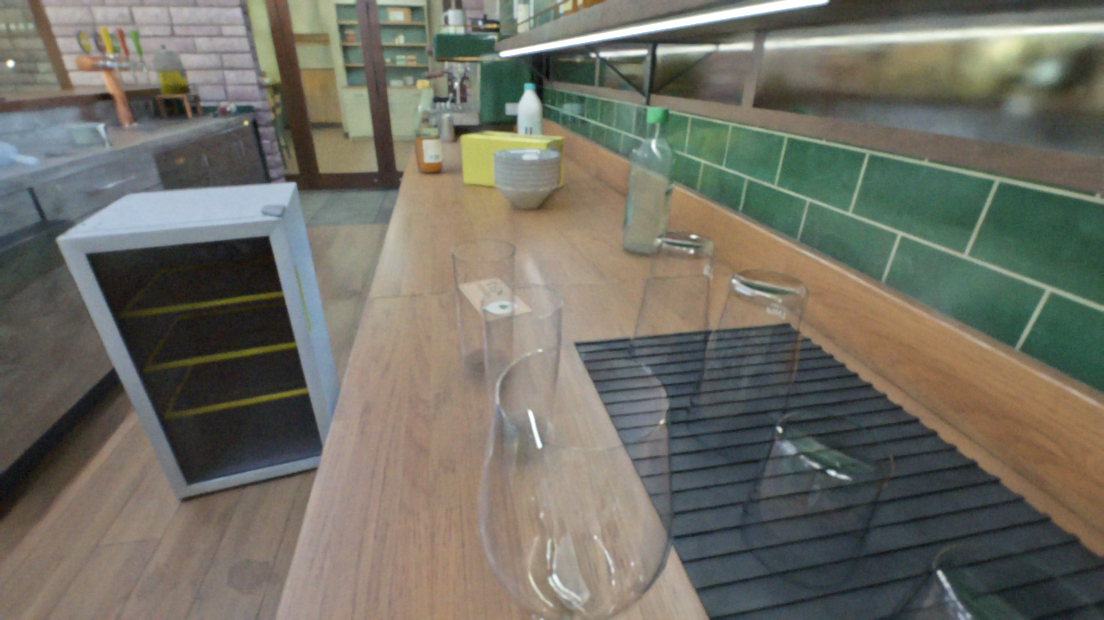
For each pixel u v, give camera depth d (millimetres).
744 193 797
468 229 1013
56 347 1635
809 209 656
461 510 373
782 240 686
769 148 727
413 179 1454
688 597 312
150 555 1308
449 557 337
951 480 399
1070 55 365
